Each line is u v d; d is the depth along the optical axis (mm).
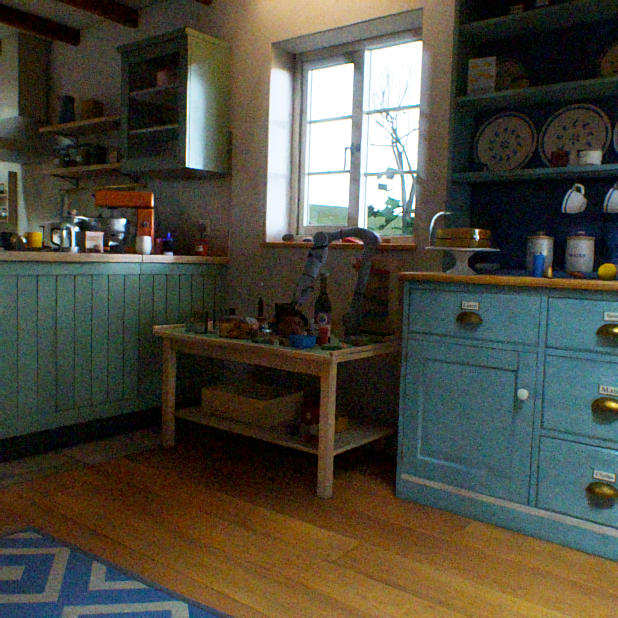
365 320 3001
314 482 2641
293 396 2976
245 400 2885
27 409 2781
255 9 3470
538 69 2546
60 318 2874
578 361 2064
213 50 3476
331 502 2432
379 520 2279
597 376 2030
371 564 1948
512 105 2585
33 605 1656
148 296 3252
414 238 2931
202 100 3439
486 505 2277
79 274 2929
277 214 3549
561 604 1755
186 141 3375
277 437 2683
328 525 2222
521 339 2175
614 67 2357
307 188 3599
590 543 2064
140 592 1736
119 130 4248
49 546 1987
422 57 2871
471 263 2751
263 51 3448
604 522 2034
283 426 2859
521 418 2186
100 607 1658
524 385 2175
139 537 2082
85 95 4469
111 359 3103
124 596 1714
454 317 2323
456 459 2346
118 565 1882
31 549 1964
